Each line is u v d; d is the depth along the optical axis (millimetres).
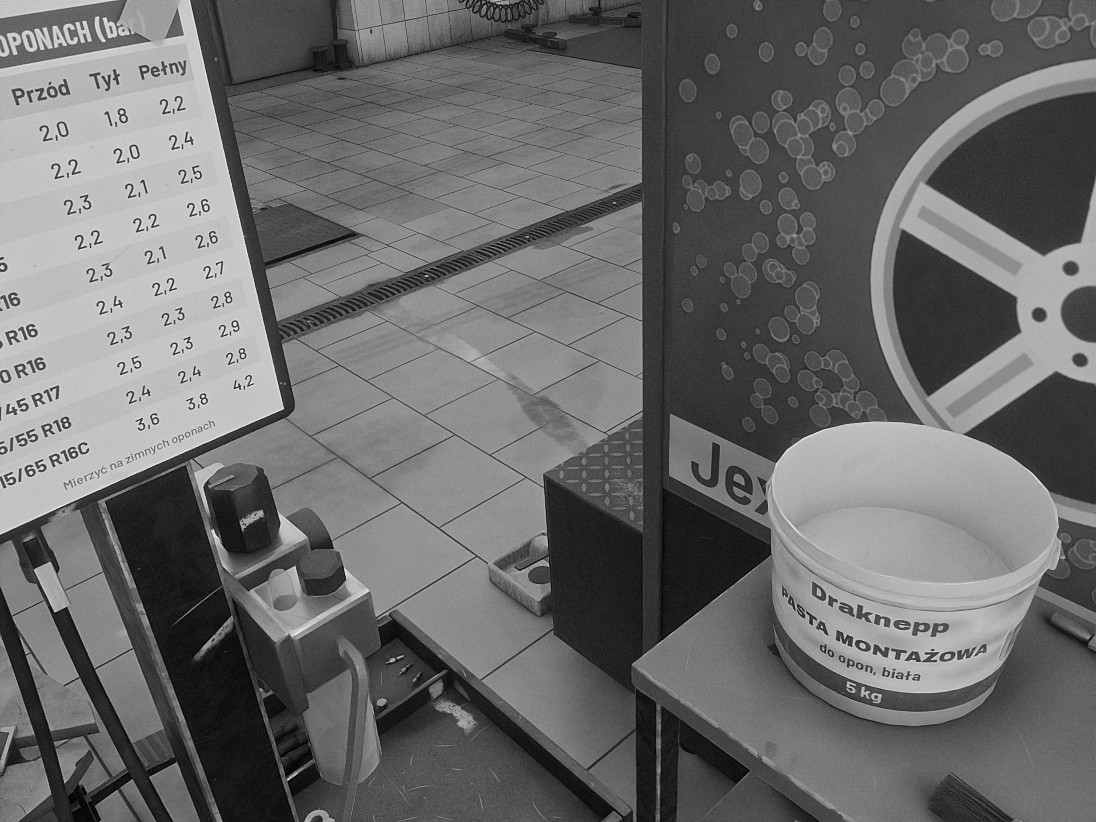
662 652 840
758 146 1051
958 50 853
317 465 2552
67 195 395
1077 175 820
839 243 1023
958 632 688
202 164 428
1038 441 943
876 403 1069
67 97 382
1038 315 893
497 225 3997
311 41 6811
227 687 560
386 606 2073
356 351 3099
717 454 1296
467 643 1966
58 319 410
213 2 6318
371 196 4406
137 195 414
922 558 838
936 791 677
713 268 1170
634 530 1552
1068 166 822
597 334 3104
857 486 866
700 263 1183
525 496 2382
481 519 2313
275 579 565
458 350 3065
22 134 376
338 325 3270
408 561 2196
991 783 710
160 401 456
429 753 884
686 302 1227
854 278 1026
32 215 389
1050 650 816
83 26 376
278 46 6661
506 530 2272
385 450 2595
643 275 1262
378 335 3188
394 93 6100
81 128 390
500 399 2789
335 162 4893
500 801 836
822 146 992
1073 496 938
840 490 866
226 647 549
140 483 476
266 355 485
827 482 857
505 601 2065
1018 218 872
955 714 753
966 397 982
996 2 814
